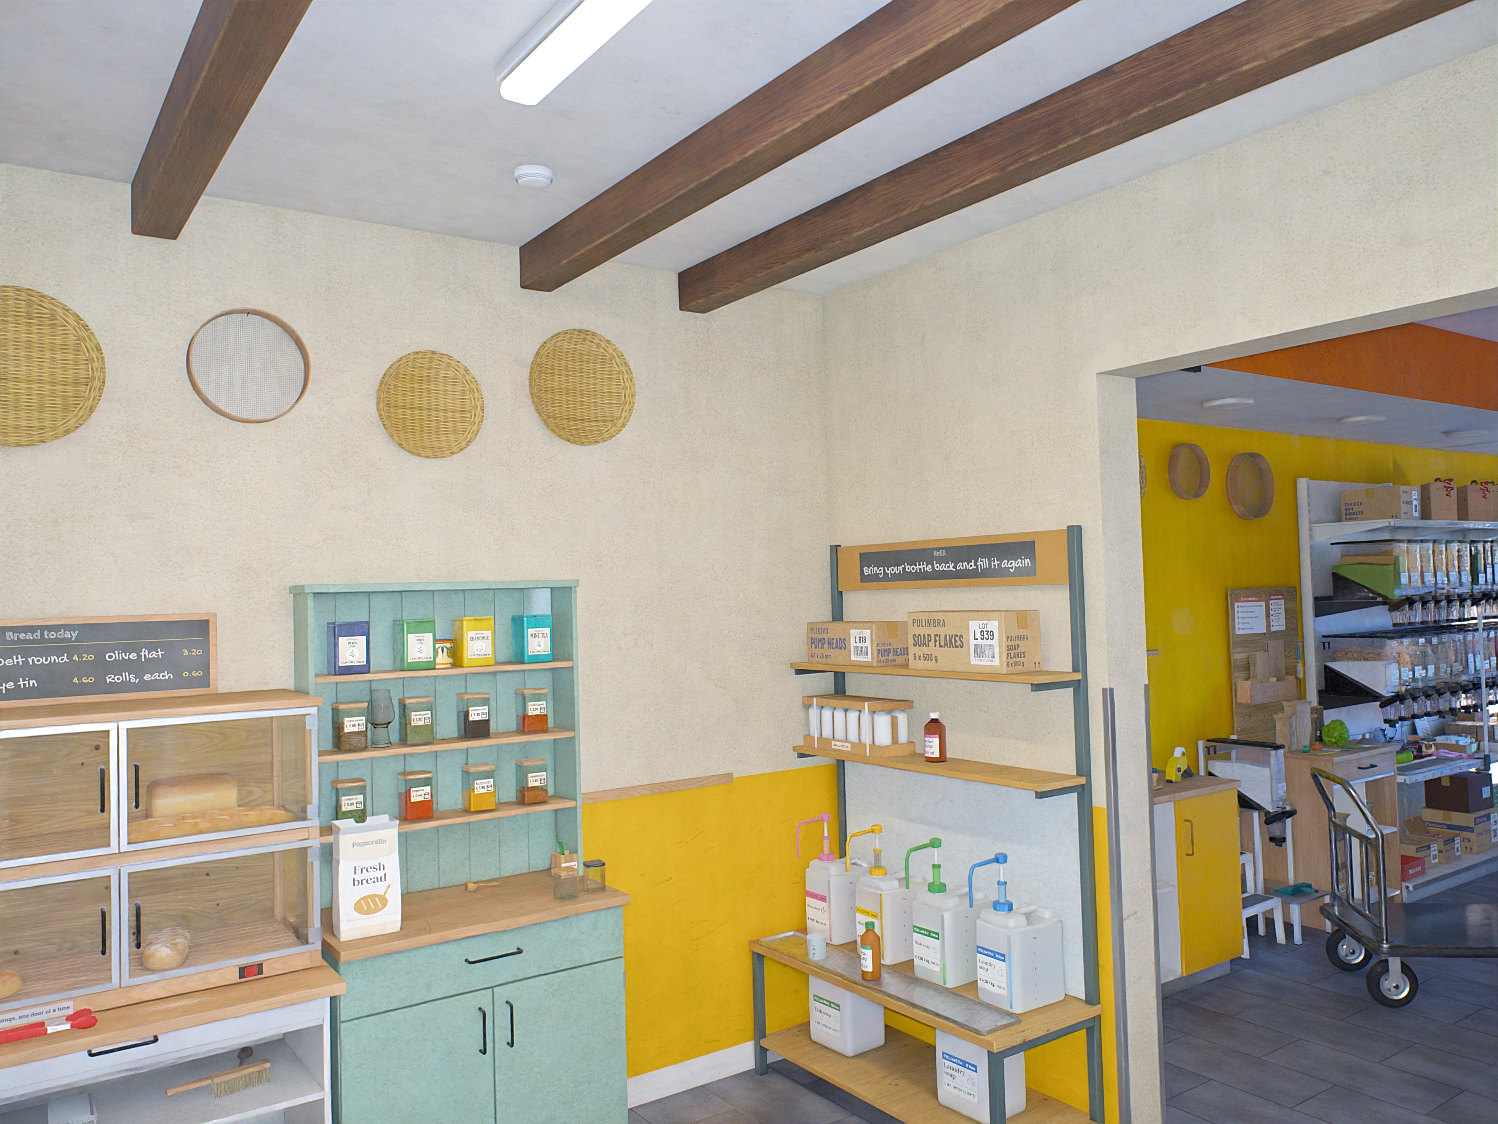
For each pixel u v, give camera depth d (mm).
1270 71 2434
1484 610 7988
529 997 3379
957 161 3118
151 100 2750
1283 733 6072
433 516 3750
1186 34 2535
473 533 3826
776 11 2415
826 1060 4086
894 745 4126
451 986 3245
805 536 4637
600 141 3076
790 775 4539
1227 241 3227
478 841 3771
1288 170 3078
